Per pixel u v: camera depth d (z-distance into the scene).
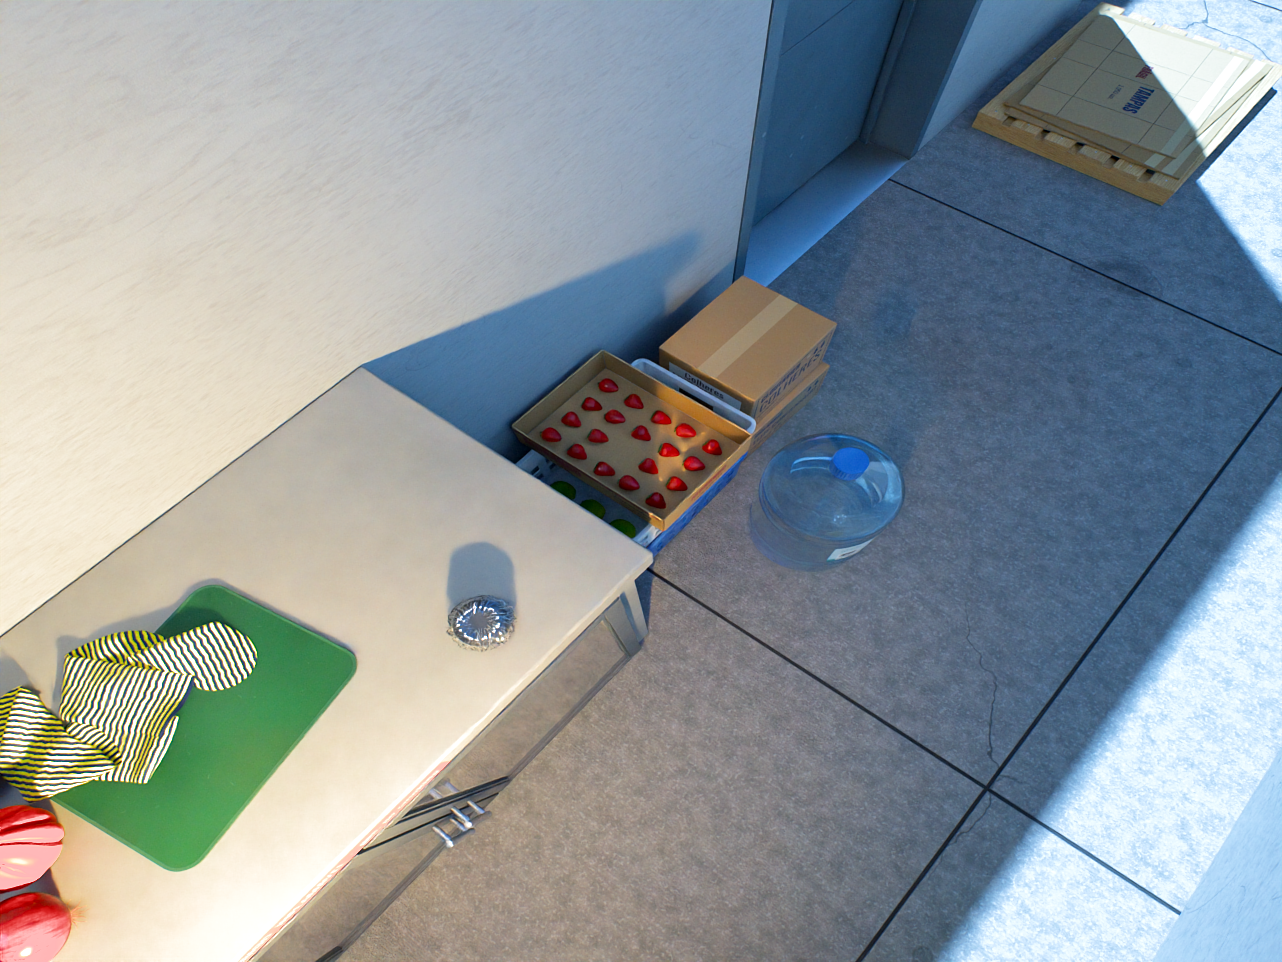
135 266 0.676
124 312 0.699
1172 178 2.151
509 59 0.835
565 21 0.858
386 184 0.828
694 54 1.089
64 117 0.555
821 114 1.981
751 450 1.844
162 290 0.713
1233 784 1.543
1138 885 1.470
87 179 0.596
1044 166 2.271
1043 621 1.691
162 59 0.576
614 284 1.406
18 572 0.820
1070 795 1.540
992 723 1.602
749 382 1.551
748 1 1.098
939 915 1.455
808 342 1.590
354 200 0.810
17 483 0.741
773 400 1.671
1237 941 1.294
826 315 2.055
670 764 1.579
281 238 0.773
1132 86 2.279
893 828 1.520
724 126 1.302
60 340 0.672
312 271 0.835
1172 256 2.119
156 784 0.788
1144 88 2.274
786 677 1.650
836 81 1.908
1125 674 1.639
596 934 1.452
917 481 1.842
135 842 0.765
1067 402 1.927
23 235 0.589
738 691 1.639
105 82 0.559
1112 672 1.642
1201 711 1.604
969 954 1.427
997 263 2.119
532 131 0.945
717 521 1.807
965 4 1.805
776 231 2.178
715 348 1.588
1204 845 1.497
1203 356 1.978
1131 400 1.926
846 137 2.240
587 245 1.236
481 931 1.458
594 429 1.511
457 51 0.776
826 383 1.964
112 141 0.590
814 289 2.093
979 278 2.098
